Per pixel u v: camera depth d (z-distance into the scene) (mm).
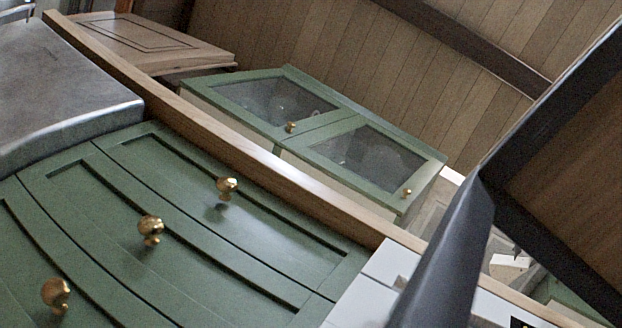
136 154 377
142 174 358
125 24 1016
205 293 329
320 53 1825
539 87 1820
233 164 491
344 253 522
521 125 351
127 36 940
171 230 343
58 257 206
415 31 1794
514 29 1799
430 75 1910
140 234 312
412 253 552
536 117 346
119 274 258
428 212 1354
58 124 249
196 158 452
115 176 321
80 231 244
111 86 361
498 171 372
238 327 330
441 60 1873
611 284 483
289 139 1093
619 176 411
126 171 343
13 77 191
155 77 1285
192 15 1628
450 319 183
